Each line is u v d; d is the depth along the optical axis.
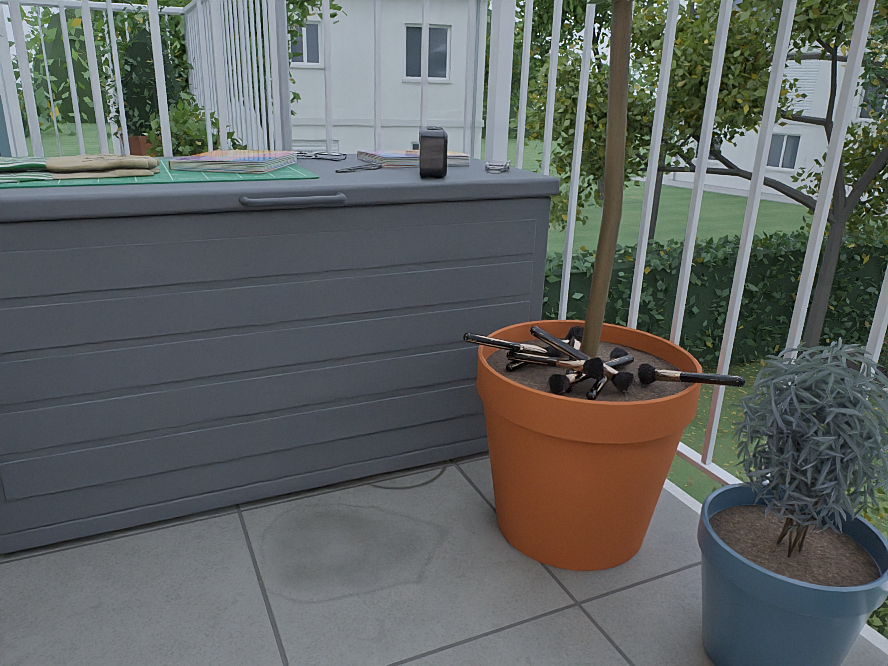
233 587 0.976
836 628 0.753
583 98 1.319
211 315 1.020
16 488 0.984
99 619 0.912
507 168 1.236
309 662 0.855
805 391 0.740
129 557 1.030
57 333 0.941
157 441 1.048
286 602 0.951
